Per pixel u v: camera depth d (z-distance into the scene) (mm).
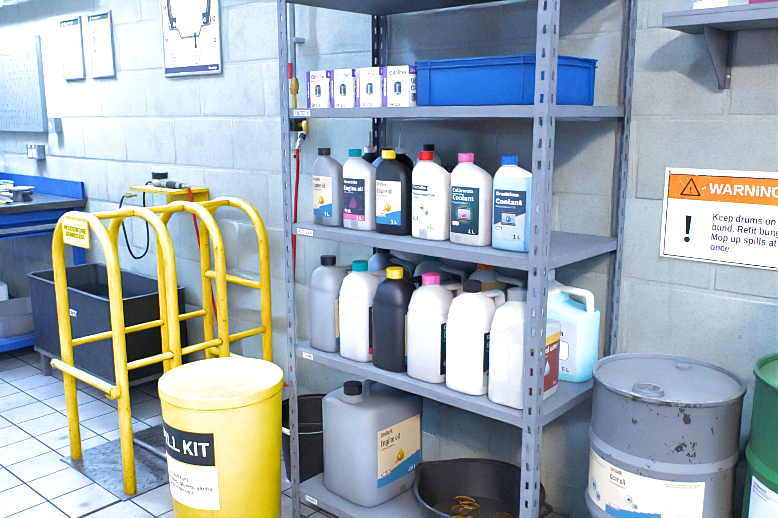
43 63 4250
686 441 1582
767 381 1456
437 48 2392
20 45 4345
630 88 1957
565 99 1835
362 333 2208
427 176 1984
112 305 2532
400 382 2082
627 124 1971
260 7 2932
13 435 3179
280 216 3040
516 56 1765
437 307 2012
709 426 1578
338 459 2399
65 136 4201
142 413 3411
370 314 2204
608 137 2048
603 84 2035
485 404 1903
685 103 1897
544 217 1699
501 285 2237
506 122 2259
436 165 1996
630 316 2082
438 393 1993
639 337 2073
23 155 4617
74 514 2546
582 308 2075
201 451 2245
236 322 3357
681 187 1929
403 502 2387
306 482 2519
